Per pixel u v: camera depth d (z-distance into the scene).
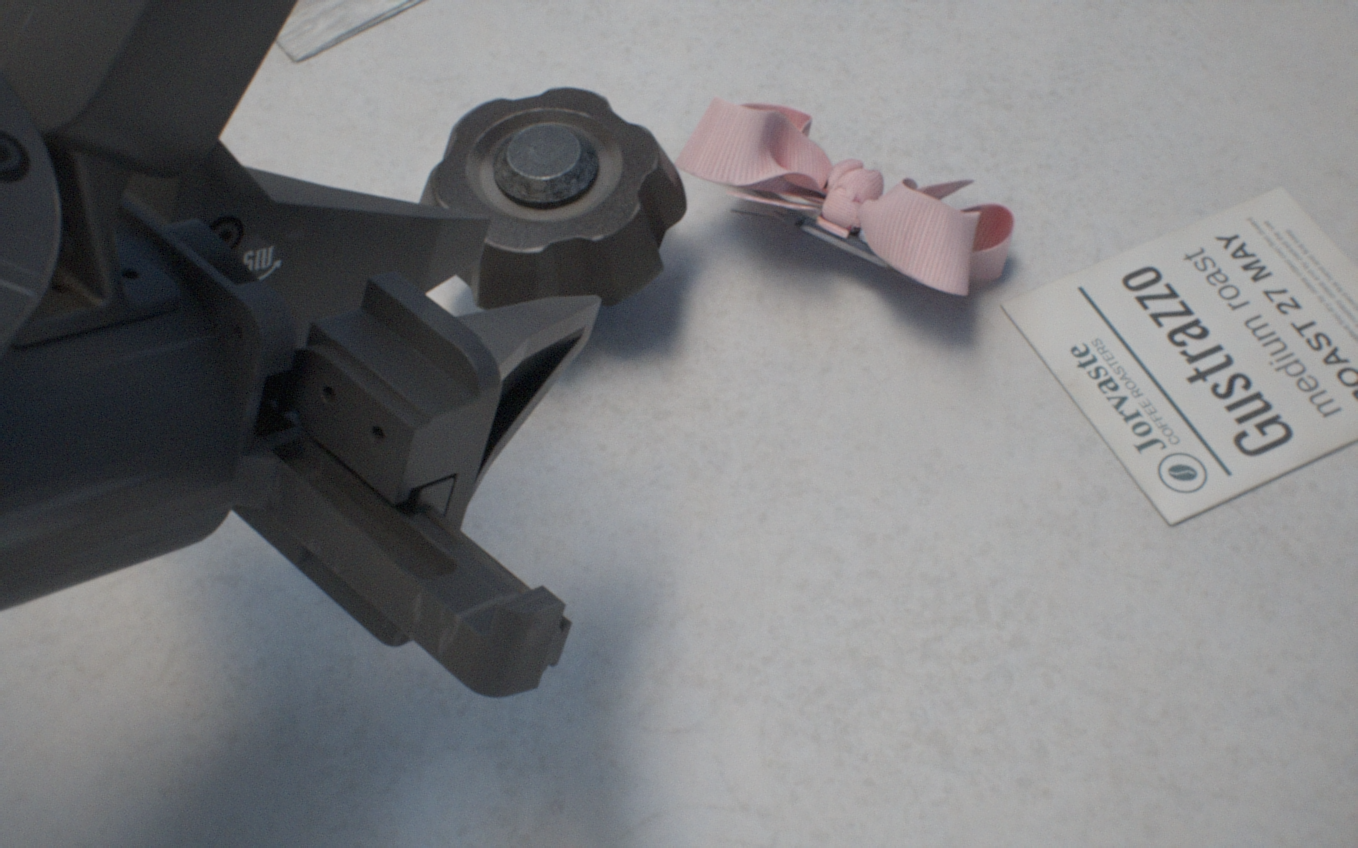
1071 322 0.497
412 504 0.325
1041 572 0.457
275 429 0.340
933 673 0.443
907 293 0.506
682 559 0.461
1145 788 0.426
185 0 0.269
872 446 0.479
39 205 0.236
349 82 0.554
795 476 0.474
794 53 0.556
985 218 0.501
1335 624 0.448
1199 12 0.562
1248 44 0.554
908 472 0.474
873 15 0.565
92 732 0.439
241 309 0.314
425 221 0.402
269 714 0.441
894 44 0.558
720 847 0.420
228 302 0.316
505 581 0.318
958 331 0.498
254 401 0.319
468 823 0.424
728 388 0.490
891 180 0.528
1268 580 0.455
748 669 0.444
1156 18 0.561
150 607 0.457
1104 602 0.452
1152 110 0.541
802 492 0.471
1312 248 0.509
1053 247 0.513
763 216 0.502
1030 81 0.548
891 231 0.469
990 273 0.503
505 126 0.478
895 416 0.484
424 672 0.446
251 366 0.316
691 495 0.472
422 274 0.410
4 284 0.227
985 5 0.566
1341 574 0.455
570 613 0.454
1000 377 0.490
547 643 0.308
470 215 0.414
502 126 0.477
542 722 0.438
